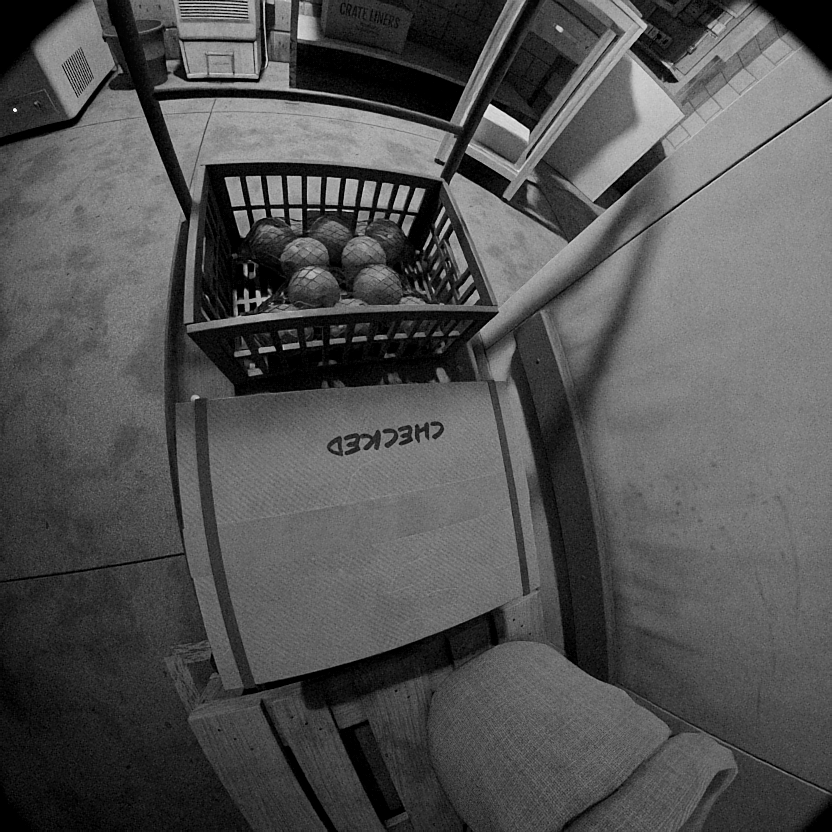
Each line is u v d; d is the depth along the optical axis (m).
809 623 0.156
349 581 0.245
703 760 0.145
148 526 0.437
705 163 0.190
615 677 0.441
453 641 0.483
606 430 0.444
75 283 0.415
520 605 0.550
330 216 0.374
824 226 0.111
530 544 0.326
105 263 0.449
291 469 0.244
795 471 0.187
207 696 0.354
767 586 0.211
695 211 0.226
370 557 0.257
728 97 0.745
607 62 0.408
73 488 0.381
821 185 0.097
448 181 0.456
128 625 0.380
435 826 0.377
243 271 0.388
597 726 0.246
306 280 0.325
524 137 0.801
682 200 0.235
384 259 0.414
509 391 0.682
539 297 0.526
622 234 0.330
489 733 0.293
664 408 0.340
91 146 0.424
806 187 0.110
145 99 0.168
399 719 0.416
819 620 0.146
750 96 0.108
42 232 0.371
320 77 0.809
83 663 0.317
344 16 0.497
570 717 0.272
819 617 0.147
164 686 0.378
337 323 0.291
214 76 0.590
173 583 0.436
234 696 0.362
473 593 0.288
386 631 0.248
